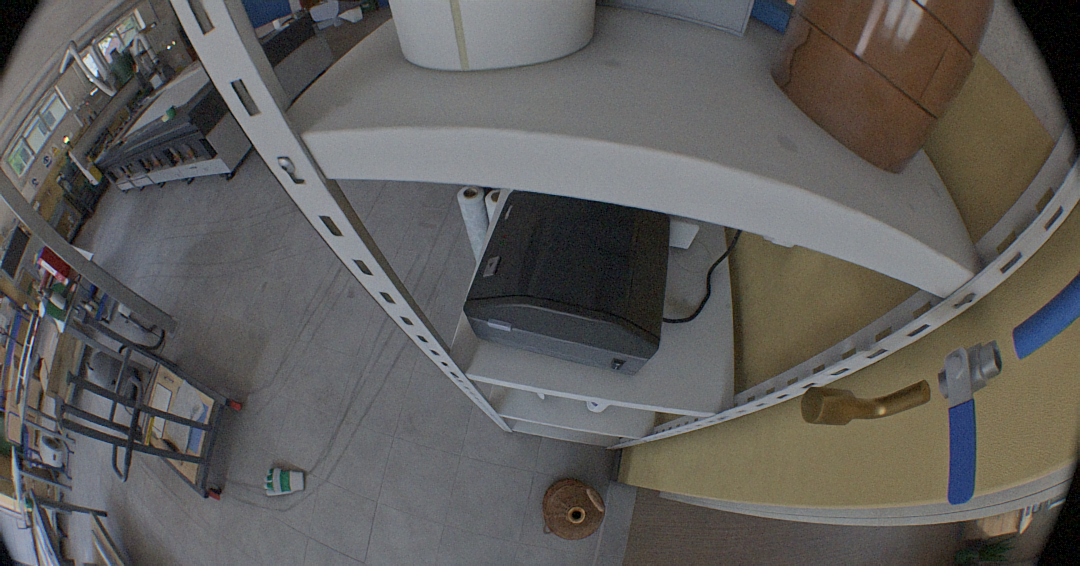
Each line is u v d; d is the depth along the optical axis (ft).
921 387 0.386
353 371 4.998
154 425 3.818
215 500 3.929
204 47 0.247
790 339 1.242
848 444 0.744
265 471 4.254
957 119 0.304
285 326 5.381
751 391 1.389
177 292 5.910
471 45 0.417
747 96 0.435
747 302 1.715
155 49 7.879
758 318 1.565
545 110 0.403
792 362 1.196
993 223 0.253
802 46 0.357
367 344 5.189
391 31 0.597
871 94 0.288
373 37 0.591
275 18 12.404
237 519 3.829
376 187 6.705
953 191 0.387
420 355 5.085
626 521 3.945
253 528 3.795
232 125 6.585
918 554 2.495
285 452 4.414
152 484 3.845
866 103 0.306
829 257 1.020
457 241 5.962
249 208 6.855
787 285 1.323
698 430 2.040
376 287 0.881
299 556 3.673
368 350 5.145
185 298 5.809
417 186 6.626
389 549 3.833
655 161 0.377
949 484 0.210
